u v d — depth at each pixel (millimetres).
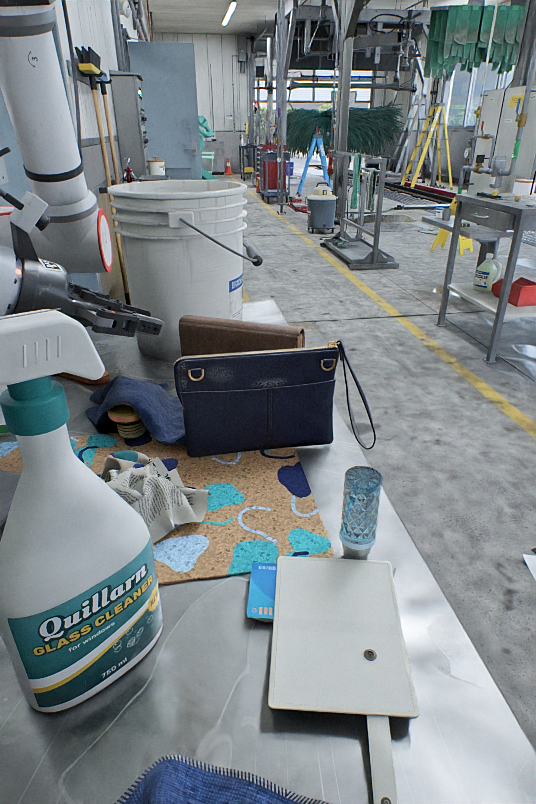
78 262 936
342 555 467
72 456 299
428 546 1725
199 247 779
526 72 3434
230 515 521
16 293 518
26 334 253
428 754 324
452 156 13225
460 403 2621
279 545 484
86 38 2946
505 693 1276
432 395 2700
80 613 319
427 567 463
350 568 441
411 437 2334
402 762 320
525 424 2434
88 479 308
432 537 1763
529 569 1634
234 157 15824
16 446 636
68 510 297
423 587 443
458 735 335
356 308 4009
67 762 321
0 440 653
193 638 399
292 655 371
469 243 5772
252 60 14638
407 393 2721
